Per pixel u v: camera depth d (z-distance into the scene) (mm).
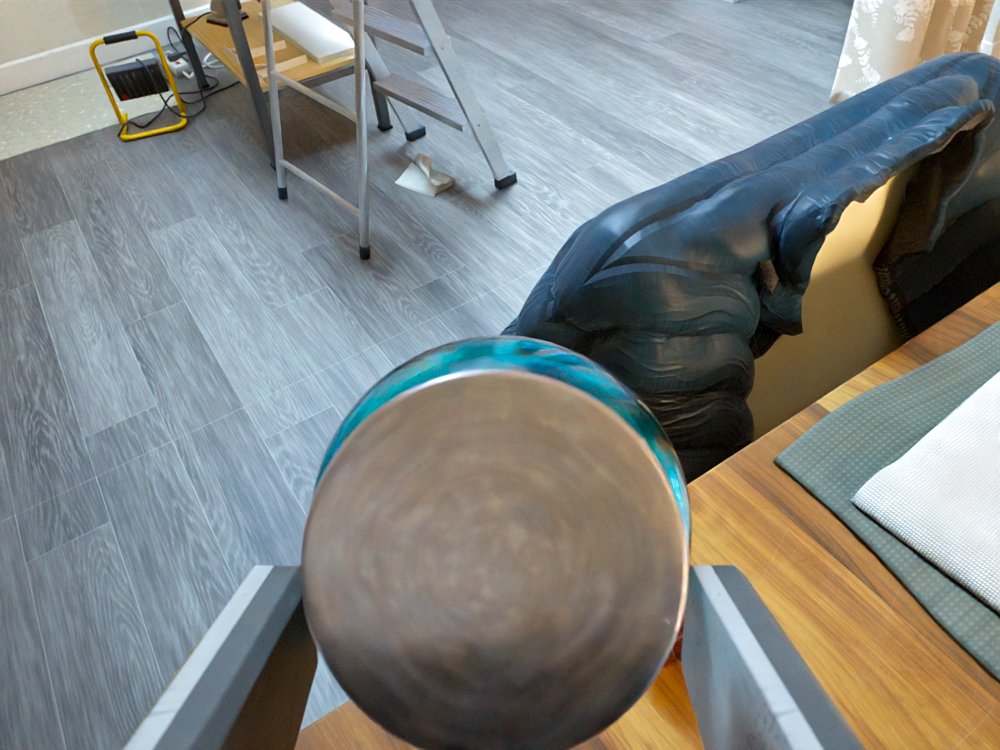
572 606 85
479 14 3070
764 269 505
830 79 2418
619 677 84
